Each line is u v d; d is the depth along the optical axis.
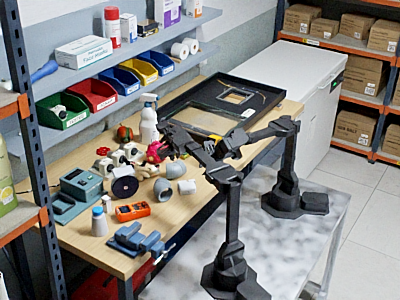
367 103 3.738
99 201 1.985
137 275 2.337
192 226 2.917
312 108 3.228
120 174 1.930
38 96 1.796
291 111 2.701
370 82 3.732
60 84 1.870
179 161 2.122
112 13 2.088
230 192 1.608
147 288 1.787
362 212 3.409
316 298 2.571
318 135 3.570
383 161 3.970
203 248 1.971
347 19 3.750
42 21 1.942
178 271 1.862
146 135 2.324
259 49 3.787
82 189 1.925
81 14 2.090
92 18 2.153
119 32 2.152
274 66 3.346
